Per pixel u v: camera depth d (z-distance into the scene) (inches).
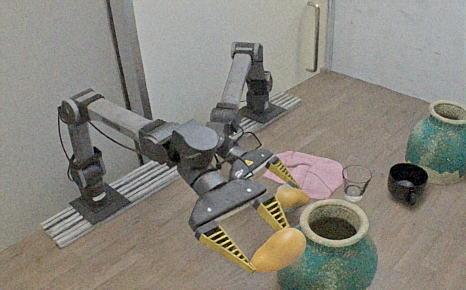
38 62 52.66
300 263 34.53
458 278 38.08
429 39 61.96
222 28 67.59
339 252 33.22
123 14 53.99
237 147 44.10
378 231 44.58
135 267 42.01
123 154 70.66
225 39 69.19
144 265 42.22
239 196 29.12
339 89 72.29
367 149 57.32
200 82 69.49
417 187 45.68
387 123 62.65
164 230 46.40
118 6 53.89
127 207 49.23
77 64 57.21
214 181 29.05
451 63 61.23
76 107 35.81
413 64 66.17
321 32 88.31
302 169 52.73
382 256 41.59
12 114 52.98
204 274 41.07
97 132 64.88
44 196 62.24
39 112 55.98
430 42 62.11
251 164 43.51
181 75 65.86
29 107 54.50
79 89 59.24
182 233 45.94
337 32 73.50
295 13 79.25
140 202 50.41
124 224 47.34
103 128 65.41
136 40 56.85
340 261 33.36
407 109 65.94
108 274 41.23
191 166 29.23
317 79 75.78
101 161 45.09
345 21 71.21
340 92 71.36
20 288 39.39
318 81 75.09
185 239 45.17
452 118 51.06
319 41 89.20
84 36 56.02
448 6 56.69
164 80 63.84
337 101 68.77
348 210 35.73
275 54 80.34
